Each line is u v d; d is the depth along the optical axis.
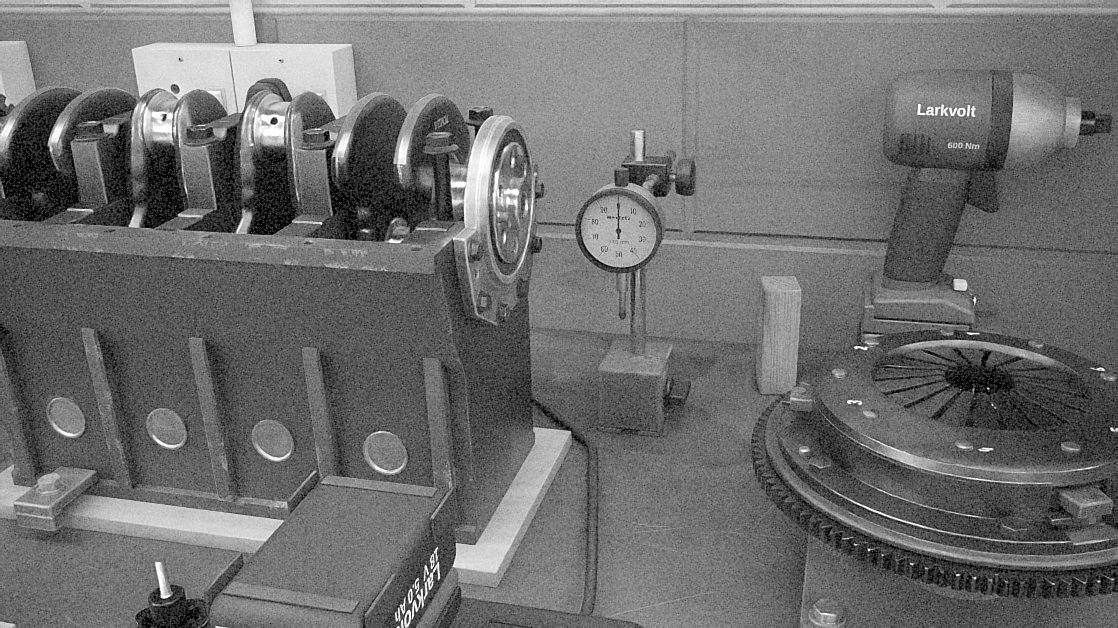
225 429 0.729
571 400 0.926
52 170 0.753
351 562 0.486
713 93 0.951
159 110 0.718
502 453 0.752
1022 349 0.672
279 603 0.460
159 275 0.669
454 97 1.015
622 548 0.722
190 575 0.708
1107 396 0.612
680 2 0.931
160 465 0.760
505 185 0.670
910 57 0.899
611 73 0.968
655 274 1.027
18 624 0.667
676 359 0.997
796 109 0.938
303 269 0.637
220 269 0.653
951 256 0.951
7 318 0.731
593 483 0.785
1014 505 0.557
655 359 0.866
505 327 0.738
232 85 1.021
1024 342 0.689
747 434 0.862
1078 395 0.623
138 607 0.679
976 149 0.821
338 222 0.682
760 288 0.914
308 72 0.996
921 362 0.662
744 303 1.015
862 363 0.661
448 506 0.532
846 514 0.584
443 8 0.989
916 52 0.896
